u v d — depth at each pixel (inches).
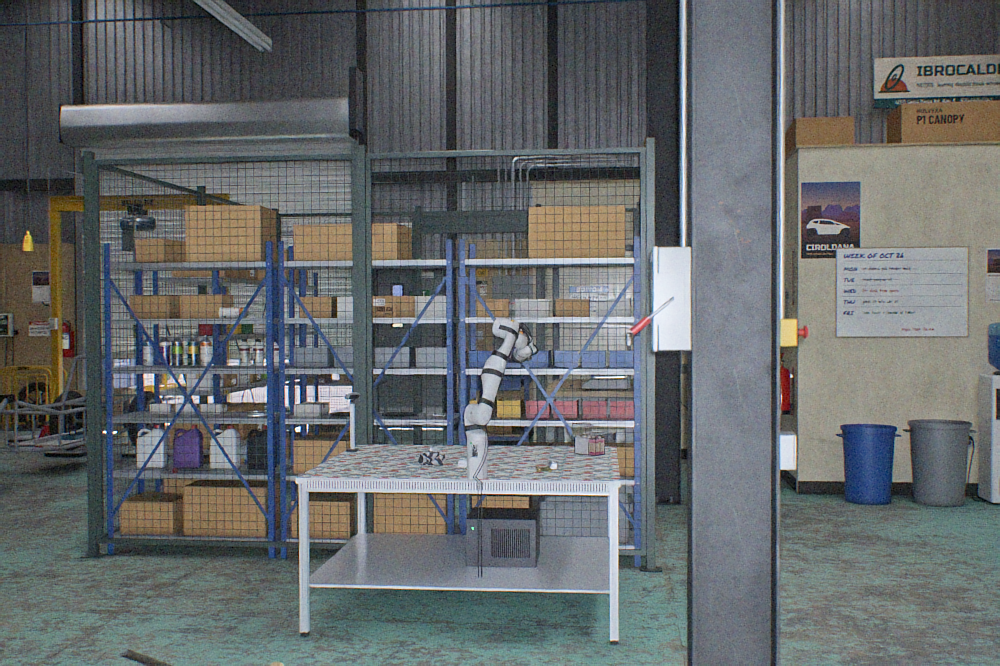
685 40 125.06
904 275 334.88
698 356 125.87
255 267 254.87
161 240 258.94
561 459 212.60
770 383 124.96
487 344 529.13
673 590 222.16
